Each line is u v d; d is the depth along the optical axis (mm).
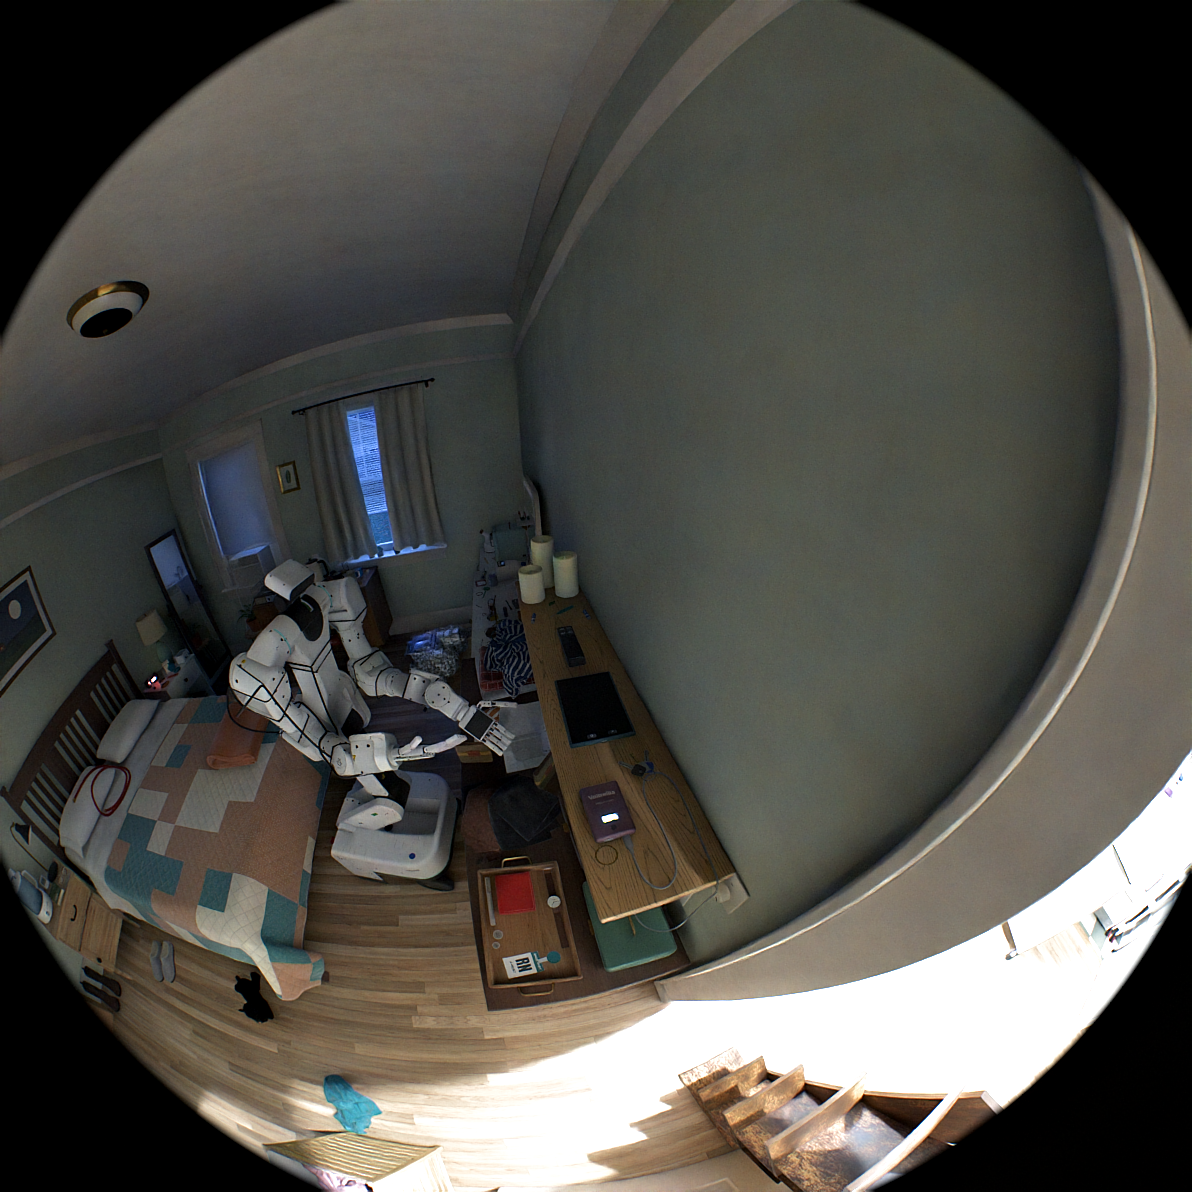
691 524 452
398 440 2366
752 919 370
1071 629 64
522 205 781
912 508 167
